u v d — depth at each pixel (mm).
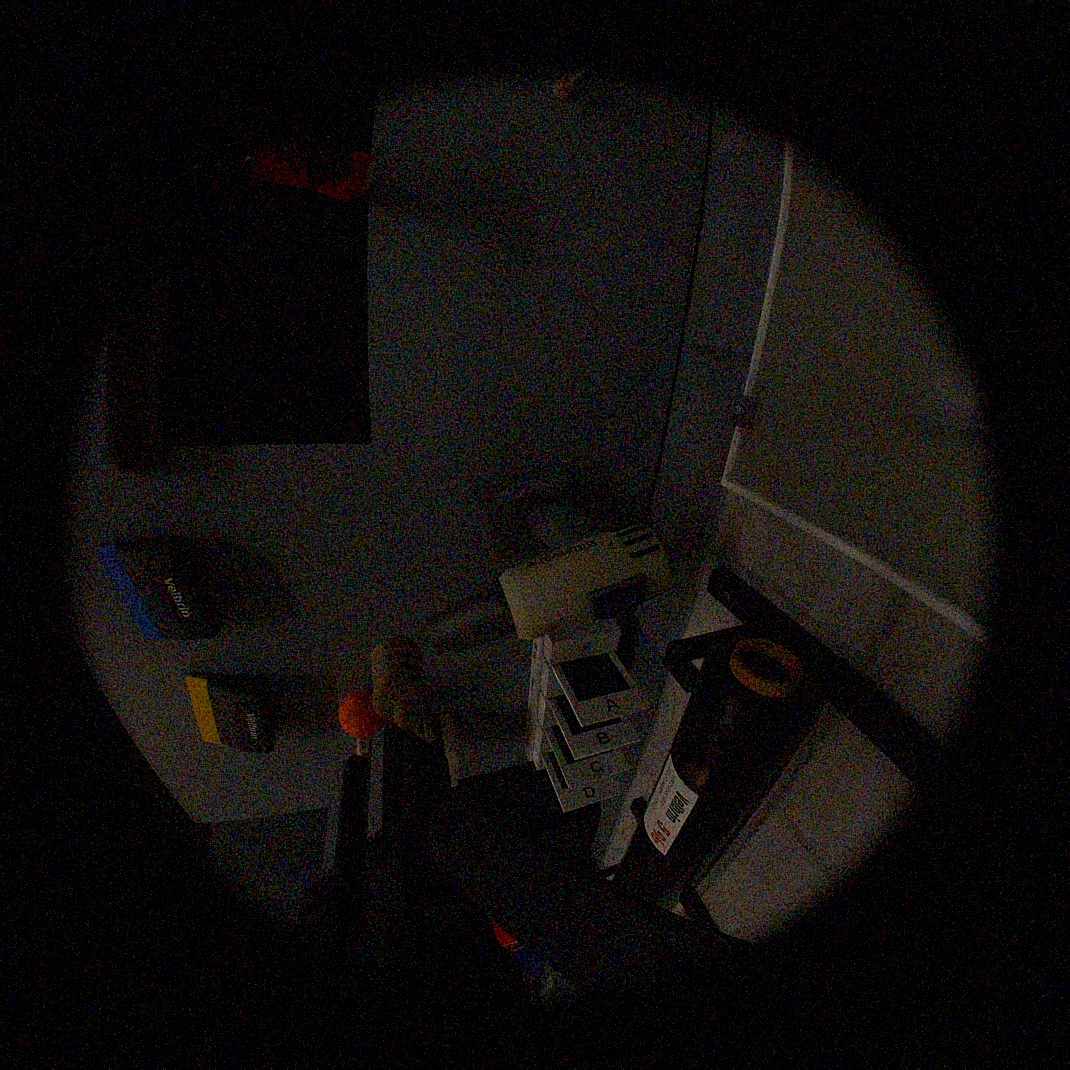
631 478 538
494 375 423
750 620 397
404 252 346
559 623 327
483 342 405
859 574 305
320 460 406
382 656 155
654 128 352
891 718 265
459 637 318
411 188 323
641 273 420
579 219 377
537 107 317
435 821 74
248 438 374
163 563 366
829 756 335
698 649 349
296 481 408
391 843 79
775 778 396
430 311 377
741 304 385
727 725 299
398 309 367
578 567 326
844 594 319
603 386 467
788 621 365
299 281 330
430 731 592
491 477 474
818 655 326
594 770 586
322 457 406
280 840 2020
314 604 476
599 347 444
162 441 340
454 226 349
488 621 321
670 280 433
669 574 341
